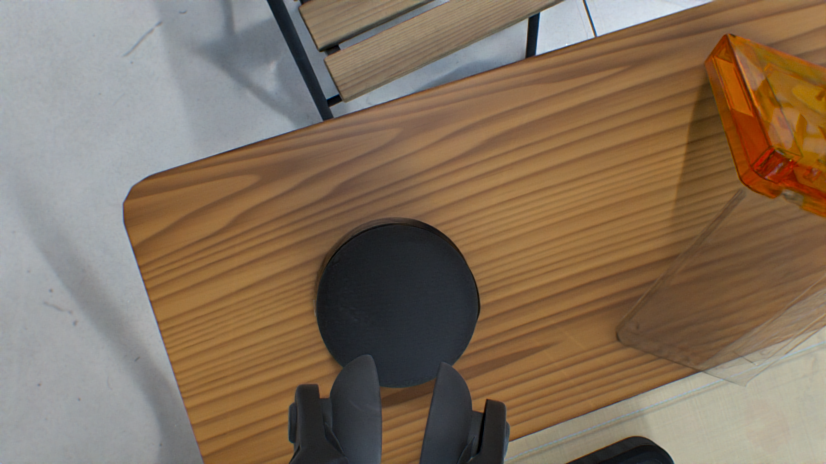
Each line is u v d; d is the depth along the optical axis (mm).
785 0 302
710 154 297
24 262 981
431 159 286
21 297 979
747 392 295
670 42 297
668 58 296
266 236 279
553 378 288
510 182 289
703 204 296
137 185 275
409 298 221
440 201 286
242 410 276
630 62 295
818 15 303
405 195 284
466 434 165
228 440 276
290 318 279
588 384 290
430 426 156
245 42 1022
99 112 998
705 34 298
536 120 290
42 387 978
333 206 282
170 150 1006
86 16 1001
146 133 1003
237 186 278
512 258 288
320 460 138
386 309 220
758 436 295
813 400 298
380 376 228
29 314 980
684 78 297
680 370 294
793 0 302
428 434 156
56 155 990
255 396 277
